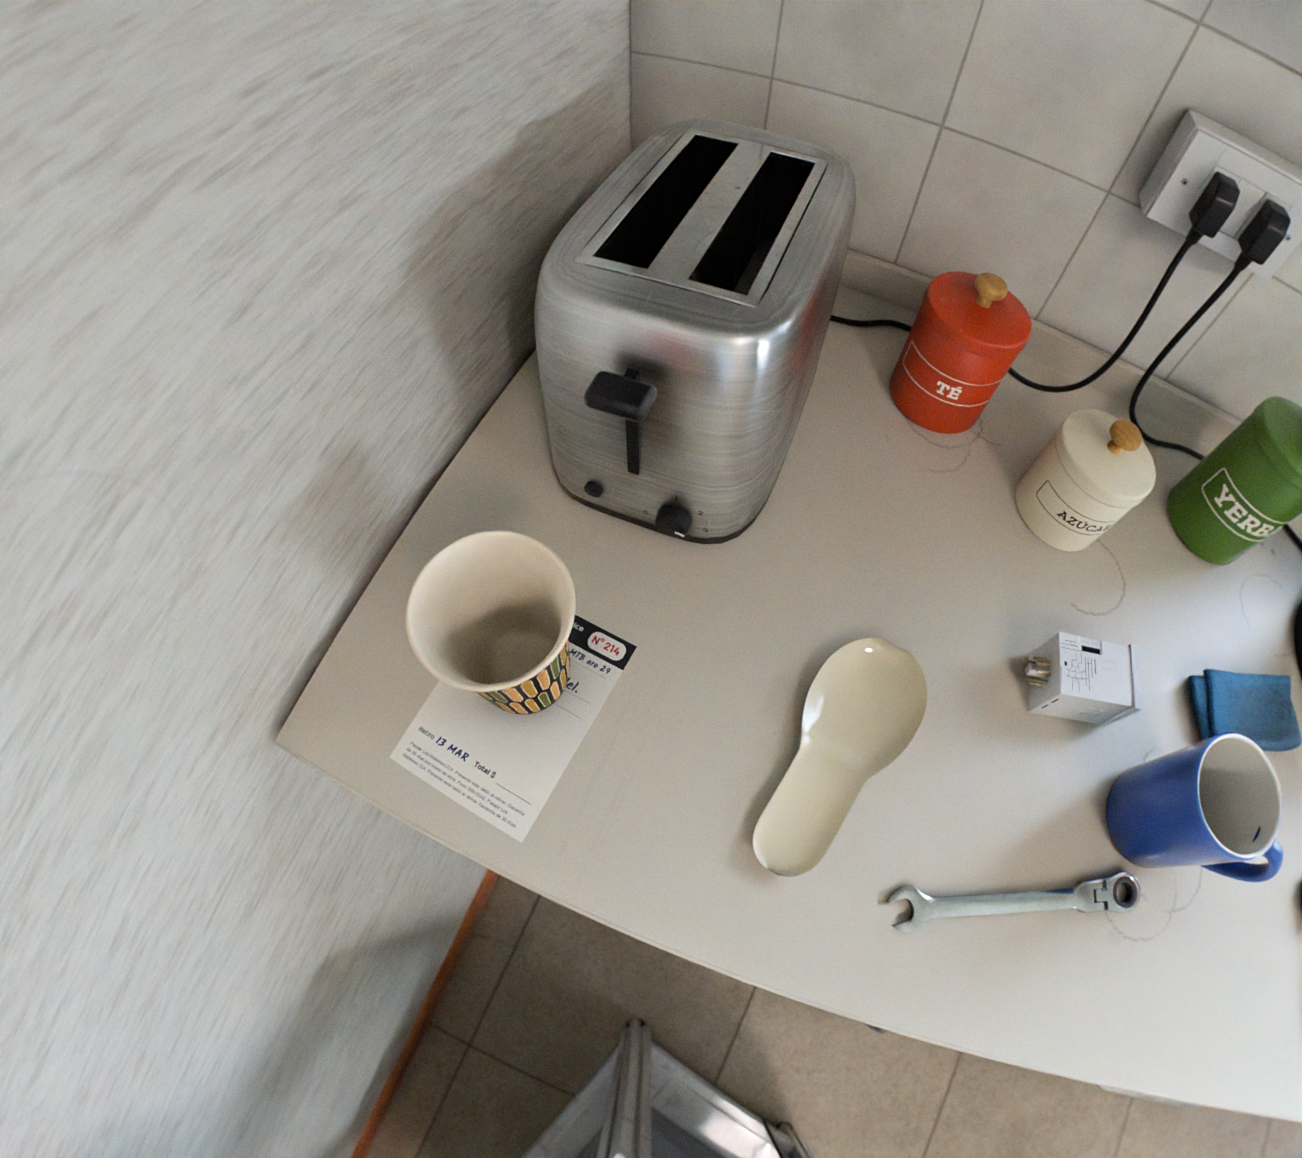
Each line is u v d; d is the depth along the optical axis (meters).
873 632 0.442
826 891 0.363
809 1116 0.966
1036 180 0.439
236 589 0.328
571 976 1.076
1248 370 0.471
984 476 0.509
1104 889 0.353
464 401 0.497
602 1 0.405
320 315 0.313
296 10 0.204
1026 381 0.557
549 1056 1.005
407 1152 0.896
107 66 0.148
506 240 0.453
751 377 0.318
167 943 0.332
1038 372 0.573
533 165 0.438
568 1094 0.974
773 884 0.365
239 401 0.283
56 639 0.218
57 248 0.164
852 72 0.429
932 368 0.473
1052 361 0.570
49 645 0.215
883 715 0.406
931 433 0.526
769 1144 0.833
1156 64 0.320
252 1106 0.483
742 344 0.306
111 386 0.210
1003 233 0.493
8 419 0.170
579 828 0.376
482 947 1.090
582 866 0.366
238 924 0.410
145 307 0.211
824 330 0.437
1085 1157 0.900
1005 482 0.507
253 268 0.257
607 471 0.417
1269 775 0.306
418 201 0.344
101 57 0.144
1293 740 0.389
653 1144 0.757
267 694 0.383
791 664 0.429
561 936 1.110
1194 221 0.353
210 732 0.337
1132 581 0.470
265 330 0.281
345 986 0.640
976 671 0.431
